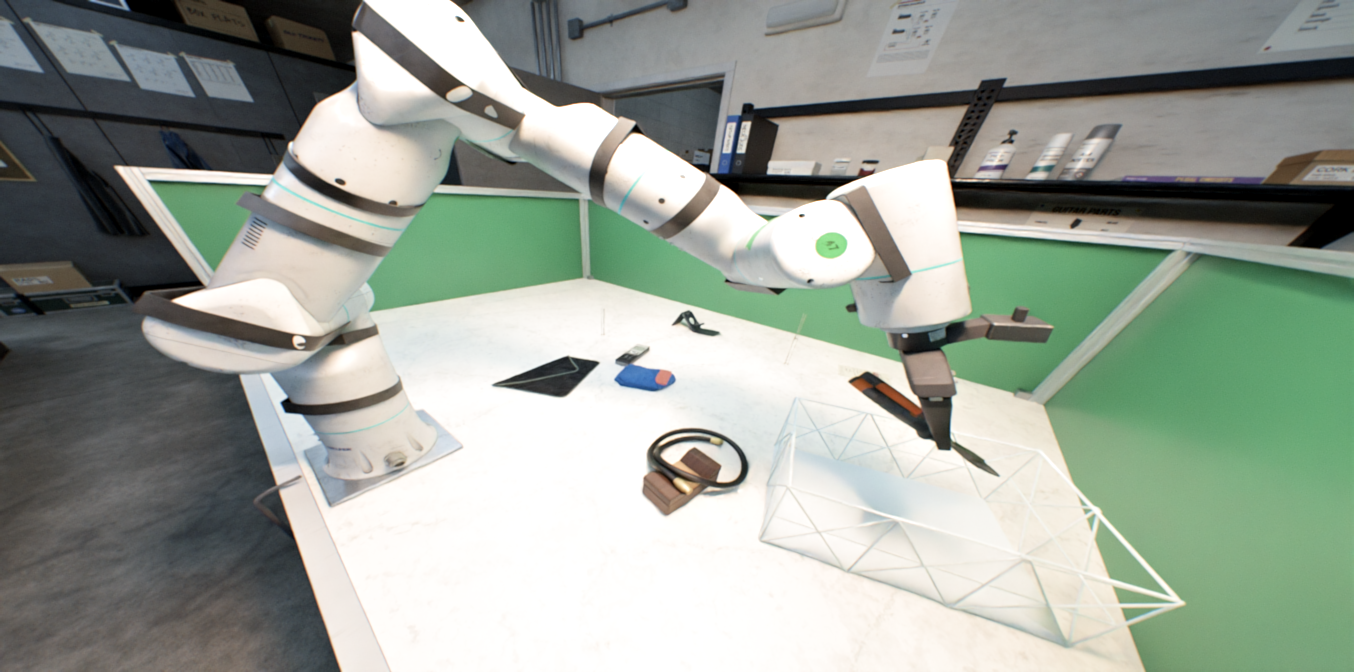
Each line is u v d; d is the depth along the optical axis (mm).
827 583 447
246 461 1280
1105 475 584
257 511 1096
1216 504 405
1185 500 440
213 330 325
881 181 294
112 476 1184
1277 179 926
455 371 889
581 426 713
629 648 370
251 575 922
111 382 1683
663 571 448
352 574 422
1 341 1983
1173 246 684
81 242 2495
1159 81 1037
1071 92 1139
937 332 349
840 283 310
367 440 527
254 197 301
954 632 403
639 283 1701
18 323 2206
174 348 327
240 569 934
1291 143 983
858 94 1497
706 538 495
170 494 1133
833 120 1588
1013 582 458
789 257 297
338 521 485
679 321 1309
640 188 362
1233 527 377
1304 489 341
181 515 1068
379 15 248
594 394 829
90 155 2379
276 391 761
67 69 2201
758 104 1743
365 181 309
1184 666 350
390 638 365
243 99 2744
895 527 527
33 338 2038
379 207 326
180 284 2904
